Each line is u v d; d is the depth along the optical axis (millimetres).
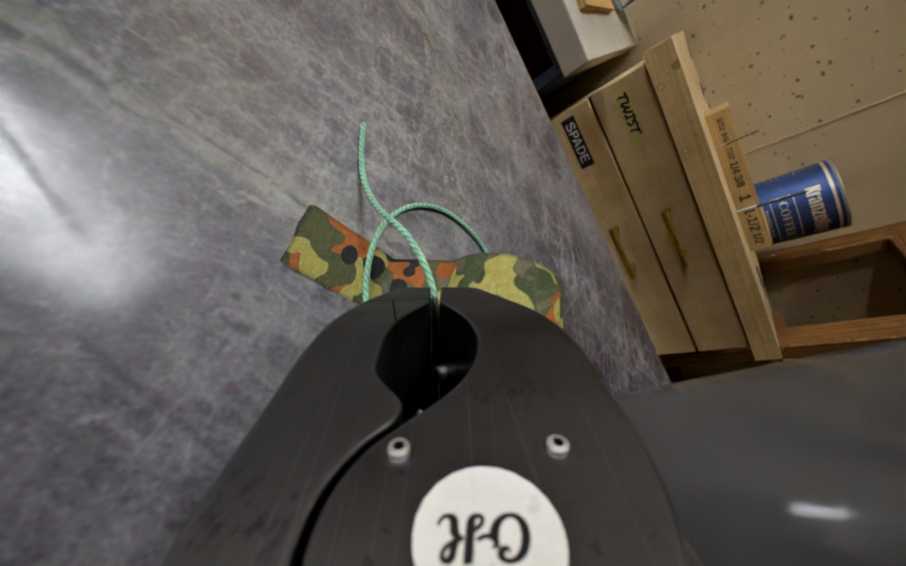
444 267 181
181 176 129
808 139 838
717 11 799
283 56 172
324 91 185
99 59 120
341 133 187
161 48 134
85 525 95
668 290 685
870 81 745
